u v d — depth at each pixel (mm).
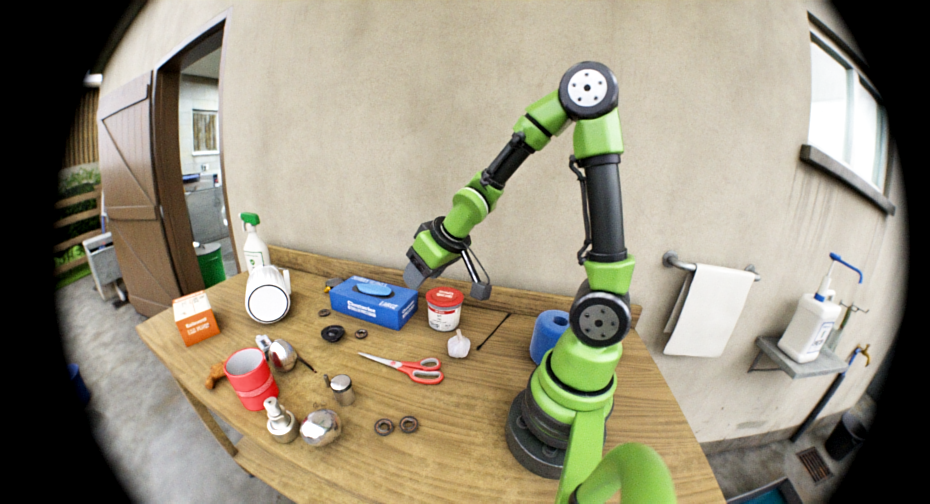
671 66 513
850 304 540
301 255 863
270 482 604
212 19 628
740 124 513
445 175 722
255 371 331
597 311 271
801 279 591
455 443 370
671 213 641
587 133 240
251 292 514
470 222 359
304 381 434
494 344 635
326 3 587
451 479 309
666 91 540
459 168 709
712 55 470
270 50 662
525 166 678
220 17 623
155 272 1183
